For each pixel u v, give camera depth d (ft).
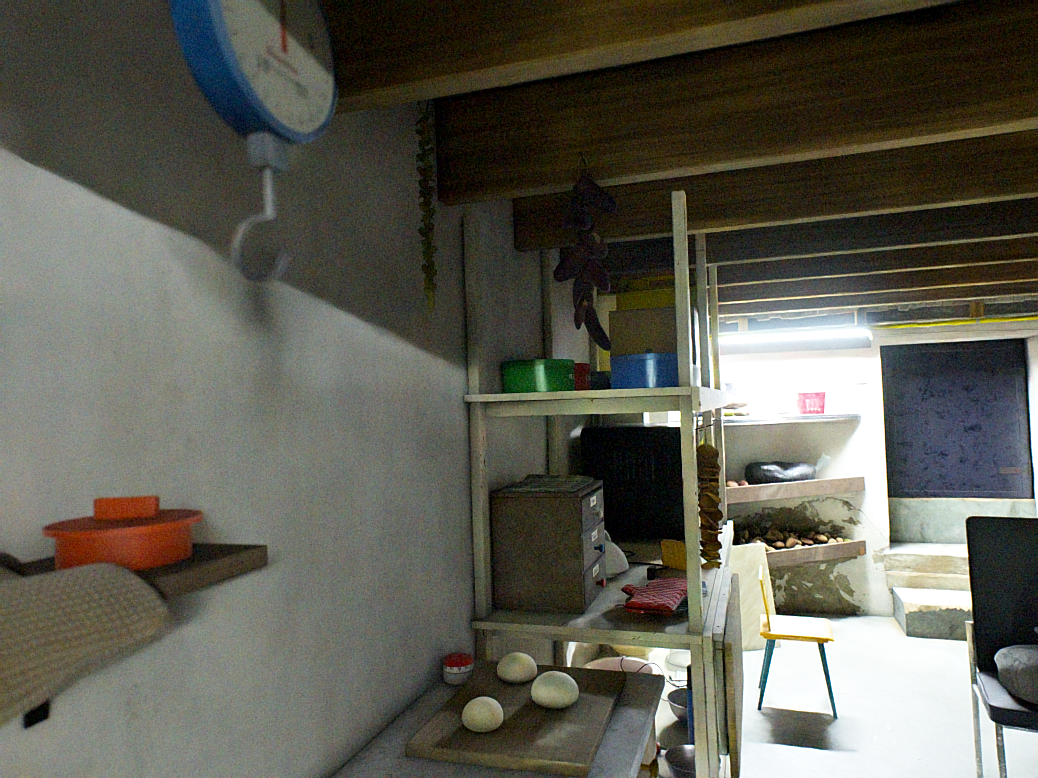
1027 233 7.769
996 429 16.275
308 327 3.982
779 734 10.533
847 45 4.819
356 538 4.364
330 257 4.220
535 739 4.180
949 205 6.426
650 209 7.088
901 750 10.010
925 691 11.943
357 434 4.421
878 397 16.027
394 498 4.834
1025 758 9.765
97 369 2.709
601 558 6.776
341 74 3.796
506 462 7.011
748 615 14.125
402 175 5.146
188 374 3.132
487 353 6.634
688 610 5.532
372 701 4.471
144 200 2.952
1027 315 14.572
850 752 9.975
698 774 5.483
